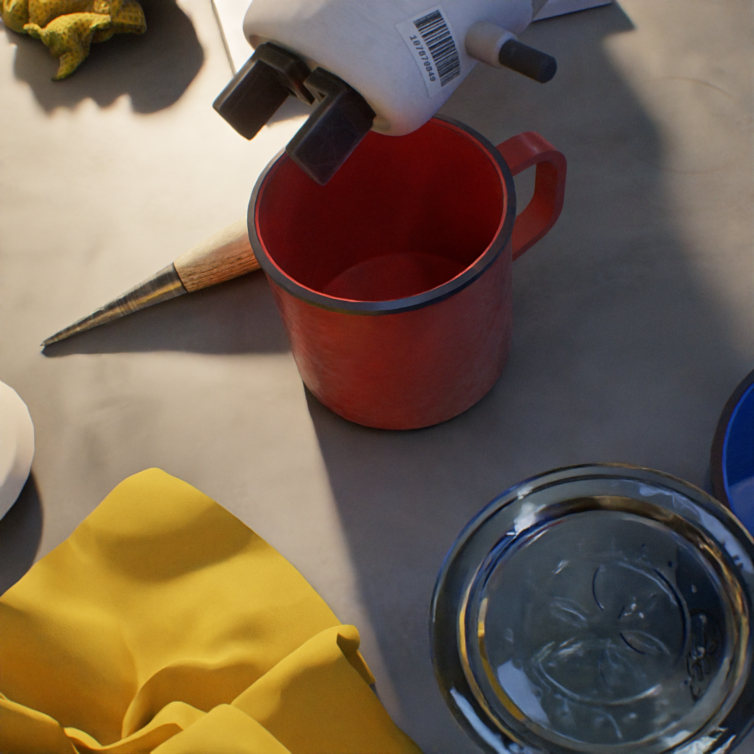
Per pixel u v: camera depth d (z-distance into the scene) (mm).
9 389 397
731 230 411
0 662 327
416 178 379
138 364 411
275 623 340
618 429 370
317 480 374
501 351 370
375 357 335
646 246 412
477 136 342
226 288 426
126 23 504
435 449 375
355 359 338
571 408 377
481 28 278
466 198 373
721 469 267
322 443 382
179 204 455
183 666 323
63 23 505
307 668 310
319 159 293
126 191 464
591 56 475
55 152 485
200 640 338
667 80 461
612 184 431
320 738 310
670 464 360
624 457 364
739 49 468
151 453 388
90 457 391
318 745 310
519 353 392
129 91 501
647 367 382
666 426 368
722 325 387
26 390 411
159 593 356
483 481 366
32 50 532
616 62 471
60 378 412
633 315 395
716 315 390
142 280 434
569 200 429
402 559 354
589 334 393
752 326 386
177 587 356
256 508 371
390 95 279
